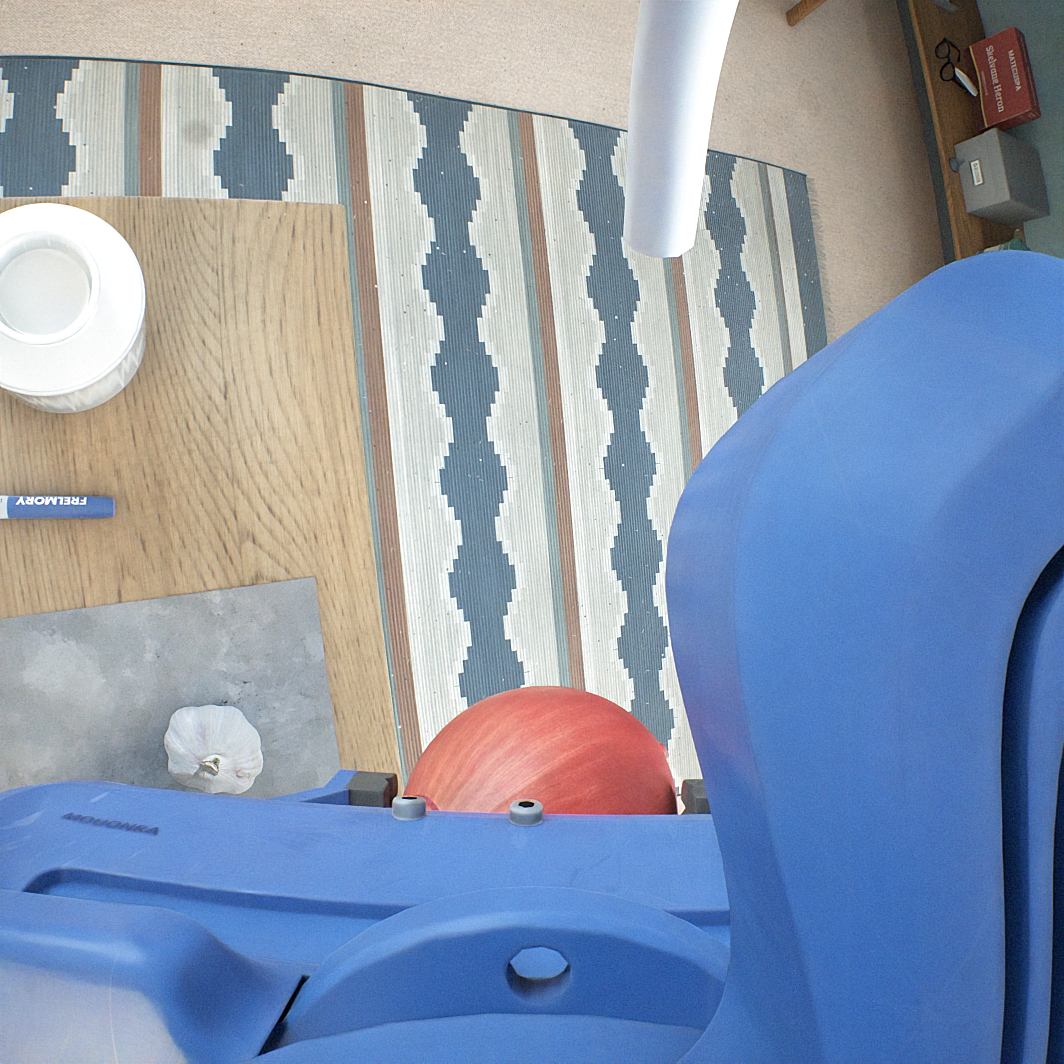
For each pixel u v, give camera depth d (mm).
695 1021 63
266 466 434
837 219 1850
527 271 1362
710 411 1598
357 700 464
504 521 1343
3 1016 54
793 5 1792
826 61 1855
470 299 1303
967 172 1801
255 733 400
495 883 97
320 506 451
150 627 398
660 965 63
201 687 413
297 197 1139
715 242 1610
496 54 1327
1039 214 1842
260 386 431
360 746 464
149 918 61
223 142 1073
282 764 437
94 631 382
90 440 381
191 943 61
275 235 433
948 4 1827
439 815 121
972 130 1883
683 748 1568
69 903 62
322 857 102
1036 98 1757
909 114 2067
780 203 1726
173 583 406
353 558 462
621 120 1482
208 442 416
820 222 1812
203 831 107
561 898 67
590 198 1435
